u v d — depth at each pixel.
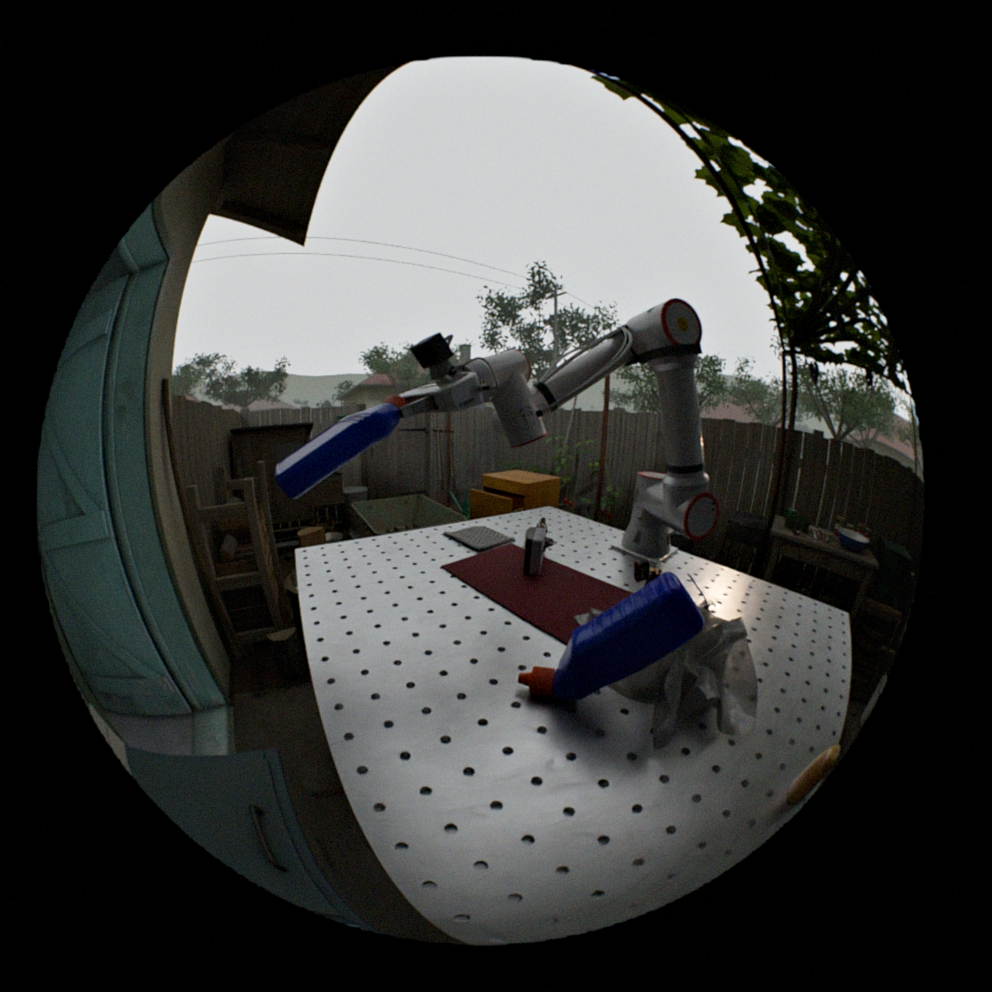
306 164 0.615
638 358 0.629
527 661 0.421
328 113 0.317
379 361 8.903
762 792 0.122
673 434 0.586
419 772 0.240
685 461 0.585
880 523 0.873
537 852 0.150
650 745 0.255
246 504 1.221
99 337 0.347
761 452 1.820
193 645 0.849
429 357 0.471
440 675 0.389
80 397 0.356
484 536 0.913
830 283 0.433
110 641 0.526
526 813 0.195
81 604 0.417
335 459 0.412
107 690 0.428
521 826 0.181
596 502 2.323
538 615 0.531
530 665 0.412
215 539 1.525
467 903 0.092
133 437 0.612
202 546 1.114
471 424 4.463
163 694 0.712
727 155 0.211
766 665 0.329
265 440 2.312
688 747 0.237
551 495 2.208
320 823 0.277
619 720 0.301
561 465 3.467
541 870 0.129
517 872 0.129
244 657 1.163
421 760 0.256
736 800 0.135
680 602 0.260
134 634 0.640
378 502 2.506
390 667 0.396
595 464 2.885
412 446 4.006
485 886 0.114
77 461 0.408
